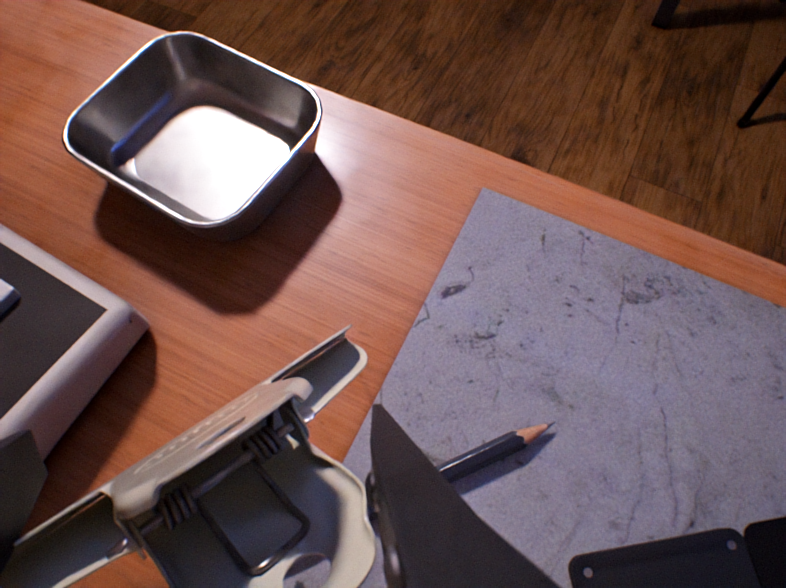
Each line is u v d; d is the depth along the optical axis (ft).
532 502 0.650
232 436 0.222
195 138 0.872
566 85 4.287
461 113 4.177
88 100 0.792
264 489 0.333
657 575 0.596
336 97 0.917
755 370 0.713
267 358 0.734
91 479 0.672
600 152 4.022
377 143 0.878
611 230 0.810
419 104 4.215
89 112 0.798
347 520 0.292
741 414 0.690
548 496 0.653
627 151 4.025
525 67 4.366
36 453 0.320
